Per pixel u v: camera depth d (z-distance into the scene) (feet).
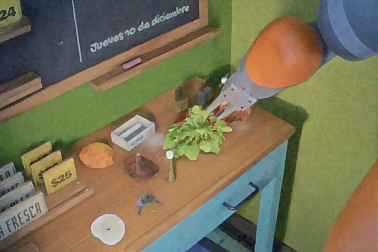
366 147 4.530
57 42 3.420
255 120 4.374
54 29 3.427
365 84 4.254
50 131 3.871
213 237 5.629
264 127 4.289
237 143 4.106
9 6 2.963
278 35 2.860
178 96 4.690
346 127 4.611
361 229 1.753
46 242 3.179
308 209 5.483
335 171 4.946
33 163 3.499
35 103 3.516
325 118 4.757
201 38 4.435
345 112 4.547
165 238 3.472
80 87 3.938
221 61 5.262
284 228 5.945
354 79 4.320
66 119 3.954
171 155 3.593
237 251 5.451
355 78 4.307
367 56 2.559
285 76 2.948
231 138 4.161
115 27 3.861
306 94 4.808
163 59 4.166
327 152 4.921
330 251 1.832
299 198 5.516
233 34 5.185
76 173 3.776
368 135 4.457
